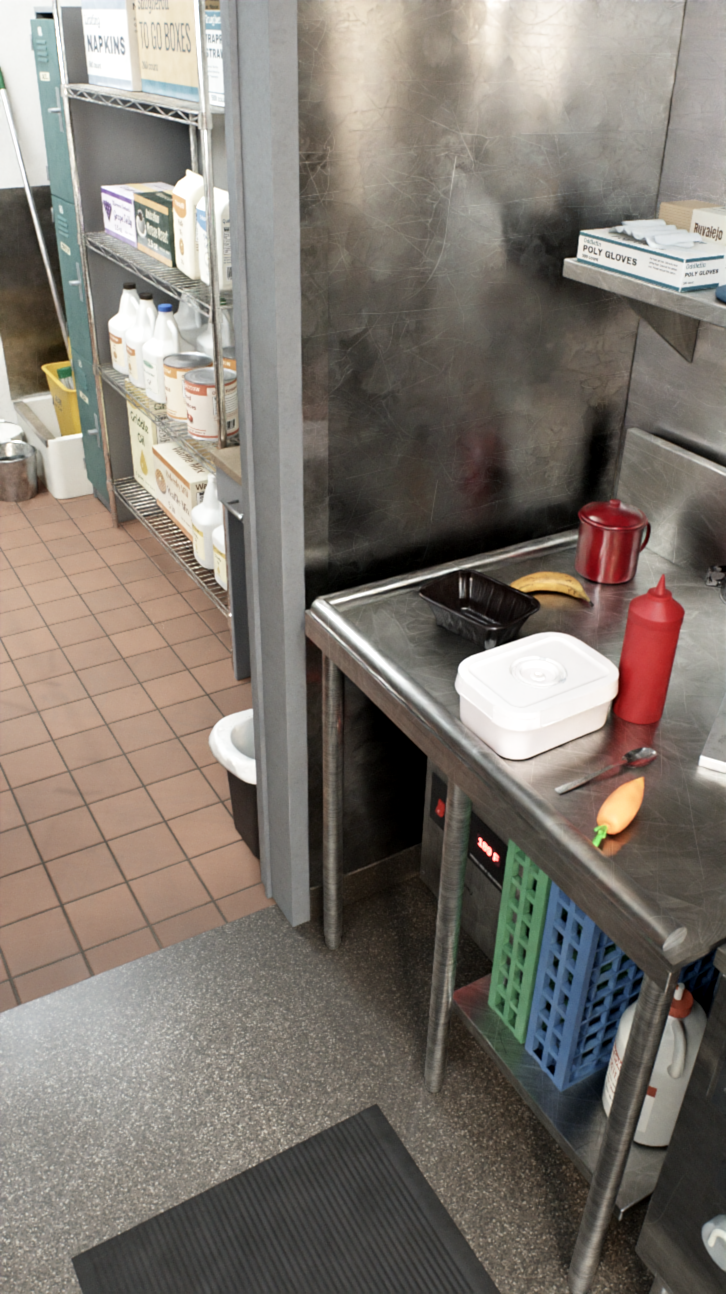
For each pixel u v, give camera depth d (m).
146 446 3.768
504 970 1.781
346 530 1.878
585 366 1.985
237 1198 1.784
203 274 2.845
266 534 1.864
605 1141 1.434
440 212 1.668
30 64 3.996
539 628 1.799
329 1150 1.864
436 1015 1.842
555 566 2.000
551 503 2.114
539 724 1.443
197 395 3.028
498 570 1.982
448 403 1.859
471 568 1.947
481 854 1.980
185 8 2.552
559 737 1.500
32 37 3.415
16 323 4.433
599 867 1.261
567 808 1.395
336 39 1.452
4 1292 1.644
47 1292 1.646
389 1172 1.831
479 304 1.792
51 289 4.279
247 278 1.658
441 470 1.925
